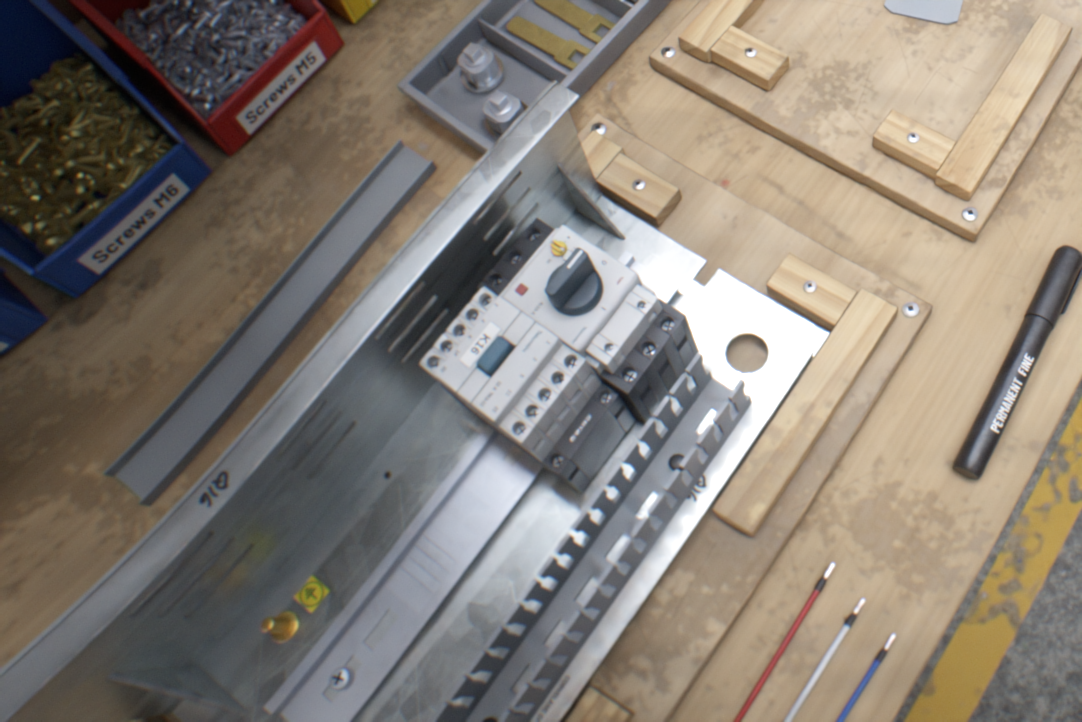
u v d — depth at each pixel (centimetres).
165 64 53.1
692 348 45.1
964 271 53.5
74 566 37.4
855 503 45.0
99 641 29.0
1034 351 49.5
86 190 46.2
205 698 32.2
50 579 37.1
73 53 53.2
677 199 52.5
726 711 37.9
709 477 42.8
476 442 41.4
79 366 42.7
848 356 47.4
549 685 35.0
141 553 28.6
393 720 33.7
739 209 53.1
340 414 37.1
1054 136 59.6
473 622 36.8
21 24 49.6
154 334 44.3
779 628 40.7
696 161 56.0
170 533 29.1
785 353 47.1
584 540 39.0
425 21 59.8
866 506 44.9
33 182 47.1
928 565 43.4
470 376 36.4
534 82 57.6
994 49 61.7
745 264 51.1
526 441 36.0
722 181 55.3
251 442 31.5
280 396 32.9
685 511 41.6
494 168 40.6
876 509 44.9
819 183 56.0
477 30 58.2
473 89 56.1
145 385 42.6
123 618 29.4
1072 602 119.6
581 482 40.6
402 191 52.0
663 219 51.9
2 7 48.3
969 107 58.8
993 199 55.1
